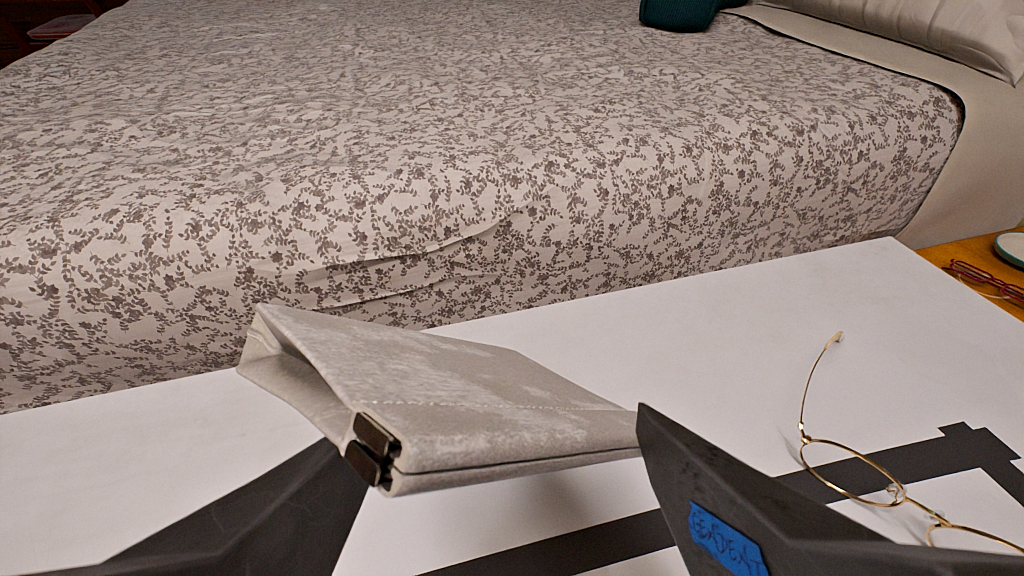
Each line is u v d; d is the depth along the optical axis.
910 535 0.263
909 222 0.785
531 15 1.109
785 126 0.635
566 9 1.157
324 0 1.271
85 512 0.281
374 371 0.101
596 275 0.632
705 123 0.638
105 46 0.937
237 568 0.066
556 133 0.620
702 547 0.087
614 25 1.025
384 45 0.946
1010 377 0.341
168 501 0.283
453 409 0.091
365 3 1.230
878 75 0.736
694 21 0.934
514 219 0.556
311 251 0.509
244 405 0.332
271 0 1.247
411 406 0.084
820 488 0.281
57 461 0.305
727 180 0.616
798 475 0.287
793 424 0.313
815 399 0.327
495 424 0.088
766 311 0.392
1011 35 0.689
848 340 0.367
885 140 0.659
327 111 0.682
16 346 0.482
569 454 0.098
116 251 0.471
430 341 0.159
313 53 0.910
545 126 0.634
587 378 0.344
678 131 0.622
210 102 0.729
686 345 0.366
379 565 0.254
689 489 0.092
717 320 0.385
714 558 0.084
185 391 0.342
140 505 0.282
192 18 1.126
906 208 0.739
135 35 1.004
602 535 0.263
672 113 0.667
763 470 0.290
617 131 0.621
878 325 0.378
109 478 0.295
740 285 0.417
